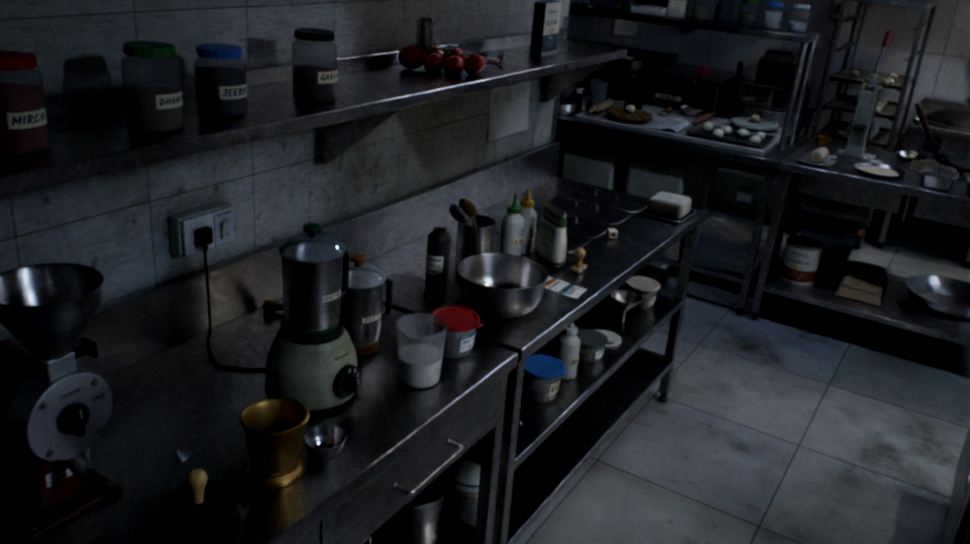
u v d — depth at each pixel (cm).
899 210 411.3
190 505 141.1
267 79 206.8
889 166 415.1
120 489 150.8
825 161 423.3
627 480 308.4
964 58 579.2
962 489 256.9
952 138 532.9
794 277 440.3
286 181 223.3
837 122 608.4
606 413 311.2
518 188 333.7
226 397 181.9
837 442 344.7
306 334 174.9
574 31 715.2
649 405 358.1
